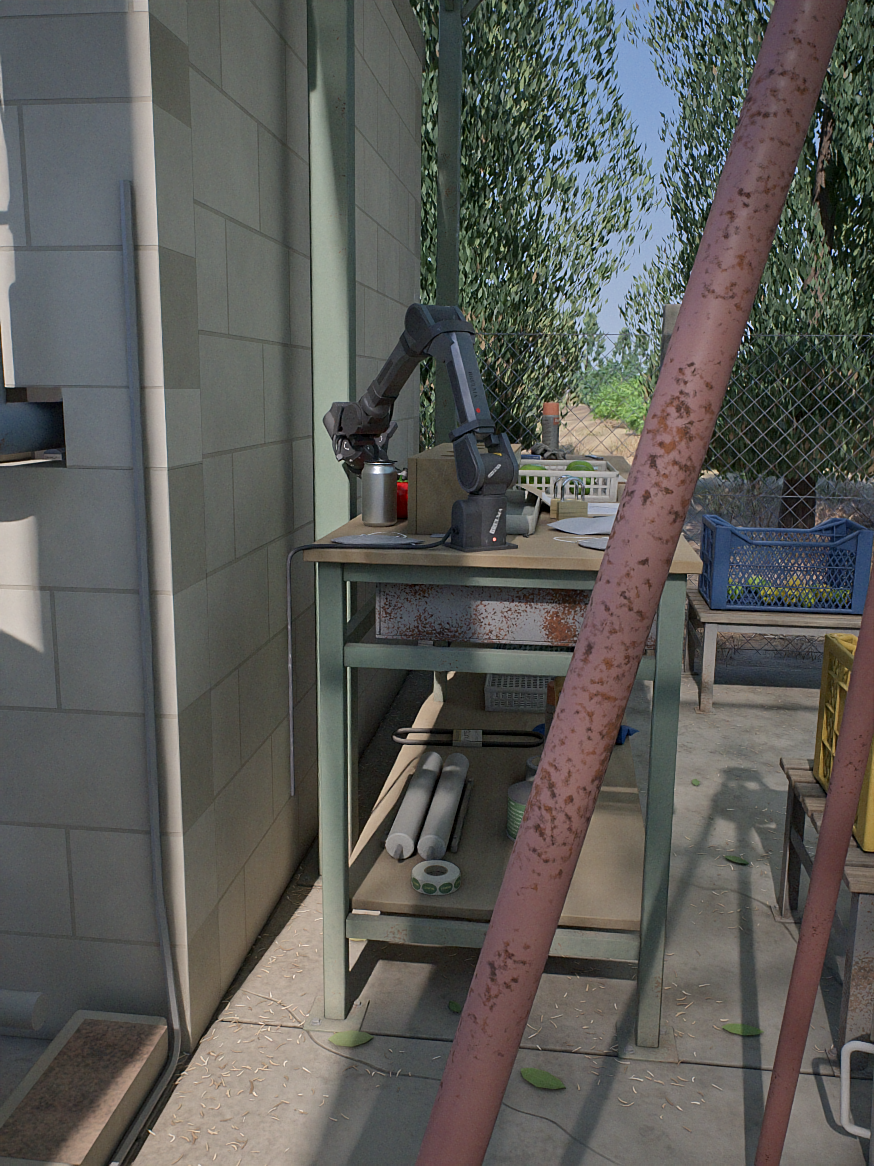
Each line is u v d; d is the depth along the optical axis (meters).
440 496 1.780
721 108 5.903
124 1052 1.570
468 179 6.140
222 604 1.797
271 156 1.989
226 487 1.796
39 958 1.724
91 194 1.463
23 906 1.708
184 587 1.614
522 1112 1.592
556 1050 1.749
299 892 2.270
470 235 6.317
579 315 6.816
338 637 1.672
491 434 1.658
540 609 1.671
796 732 3.376
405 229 3.569
